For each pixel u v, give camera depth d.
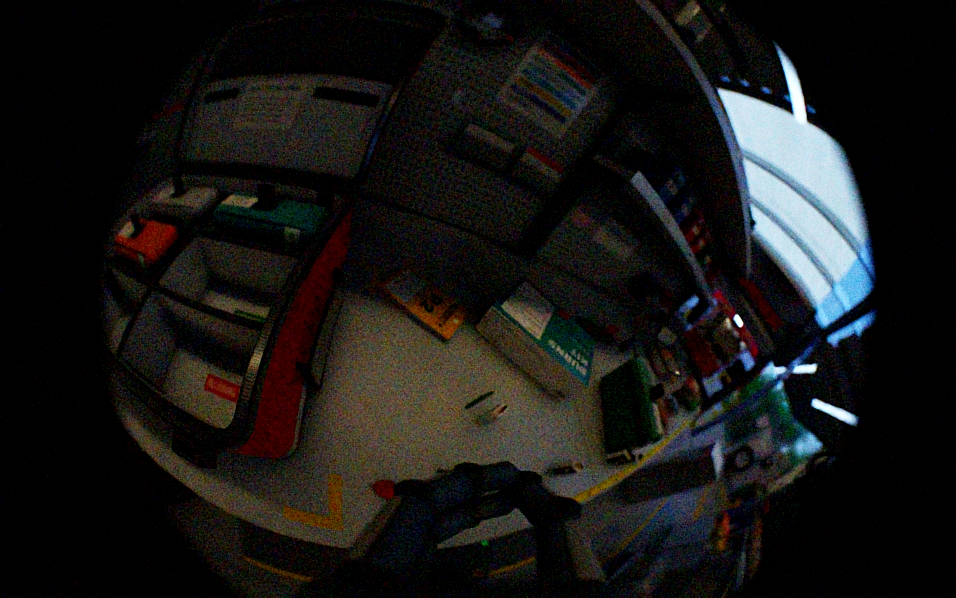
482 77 0.330
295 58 0.091
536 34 0.233
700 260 0.579
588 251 0.778
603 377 0.473
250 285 0.192
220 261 0.145
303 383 0.166
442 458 0.230
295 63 0.098
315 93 0.154
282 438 0.102
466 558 0.448
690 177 0.510
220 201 0.139
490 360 0.376
